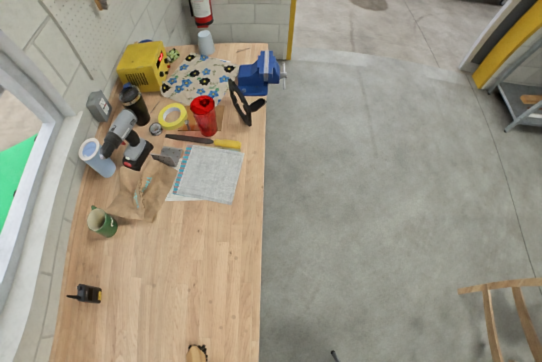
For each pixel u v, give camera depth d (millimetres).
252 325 822
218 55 1273
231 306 844
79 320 790
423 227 1882
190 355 731
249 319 829
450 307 1639
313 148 2117
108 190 989
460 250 1807
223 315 832
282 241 1838
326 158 2086
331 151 2111
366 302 1679
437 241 1839
